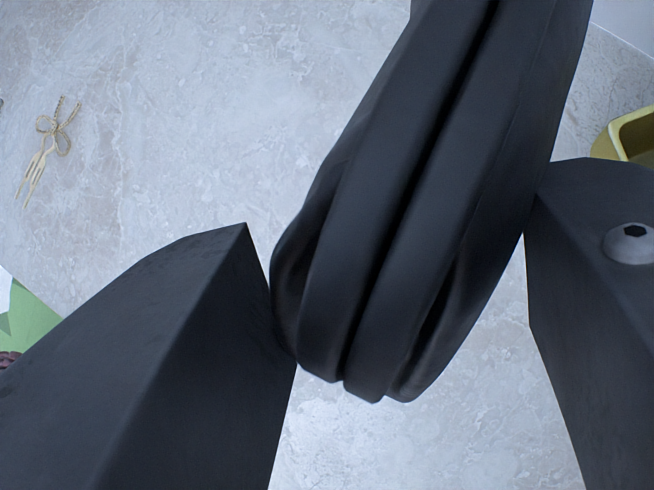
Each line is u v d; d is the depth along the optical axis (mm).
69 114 350
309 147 310
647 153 263
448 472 300
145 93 334
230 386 51
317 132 309
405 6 294
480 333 293
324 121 308
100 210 345
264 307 67
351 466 313
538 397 287
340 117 306
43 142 355
